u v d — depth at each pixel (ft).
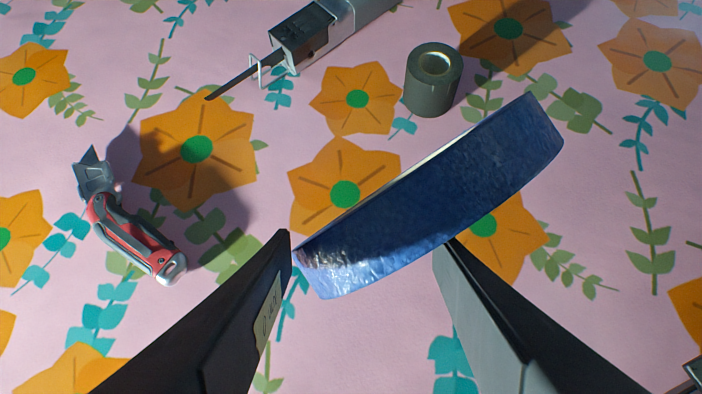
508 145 0.440
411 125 1.291
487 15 1.472
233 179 1.232
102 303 1.092
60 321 1.077
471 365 0.346
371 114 1.313
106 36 1.488
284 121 1.312
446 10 1.488
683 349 1.002
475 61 1.388
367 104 1.329
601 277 1.079
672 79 1.332
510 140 0.443
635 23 1.434
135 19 1.519
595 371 0.220
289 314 1.066
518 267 1.097
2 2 1.578
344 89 1.357
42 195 1.231
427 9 1.493
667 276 1.075
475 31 1.443
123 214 1.124
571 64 1.370
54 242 1.168
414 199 0.425
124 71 1.418
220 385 0.265
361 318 1.056
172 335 0.269
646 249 1.106
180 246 1.151
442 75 1.169
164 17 1.518
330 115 1.316
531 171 0.443
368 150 1.259
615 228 1.133
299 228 1.162
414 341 1.029
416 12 1.489
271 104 1.341
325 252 0.483
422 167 0.422
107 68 1.426
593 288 1.068
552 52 1.393
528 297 1.064
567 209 1.160
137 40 1.475
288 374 1.007
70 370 1.026
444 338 1.030
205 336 0.267
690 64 1.354
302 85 1.369
